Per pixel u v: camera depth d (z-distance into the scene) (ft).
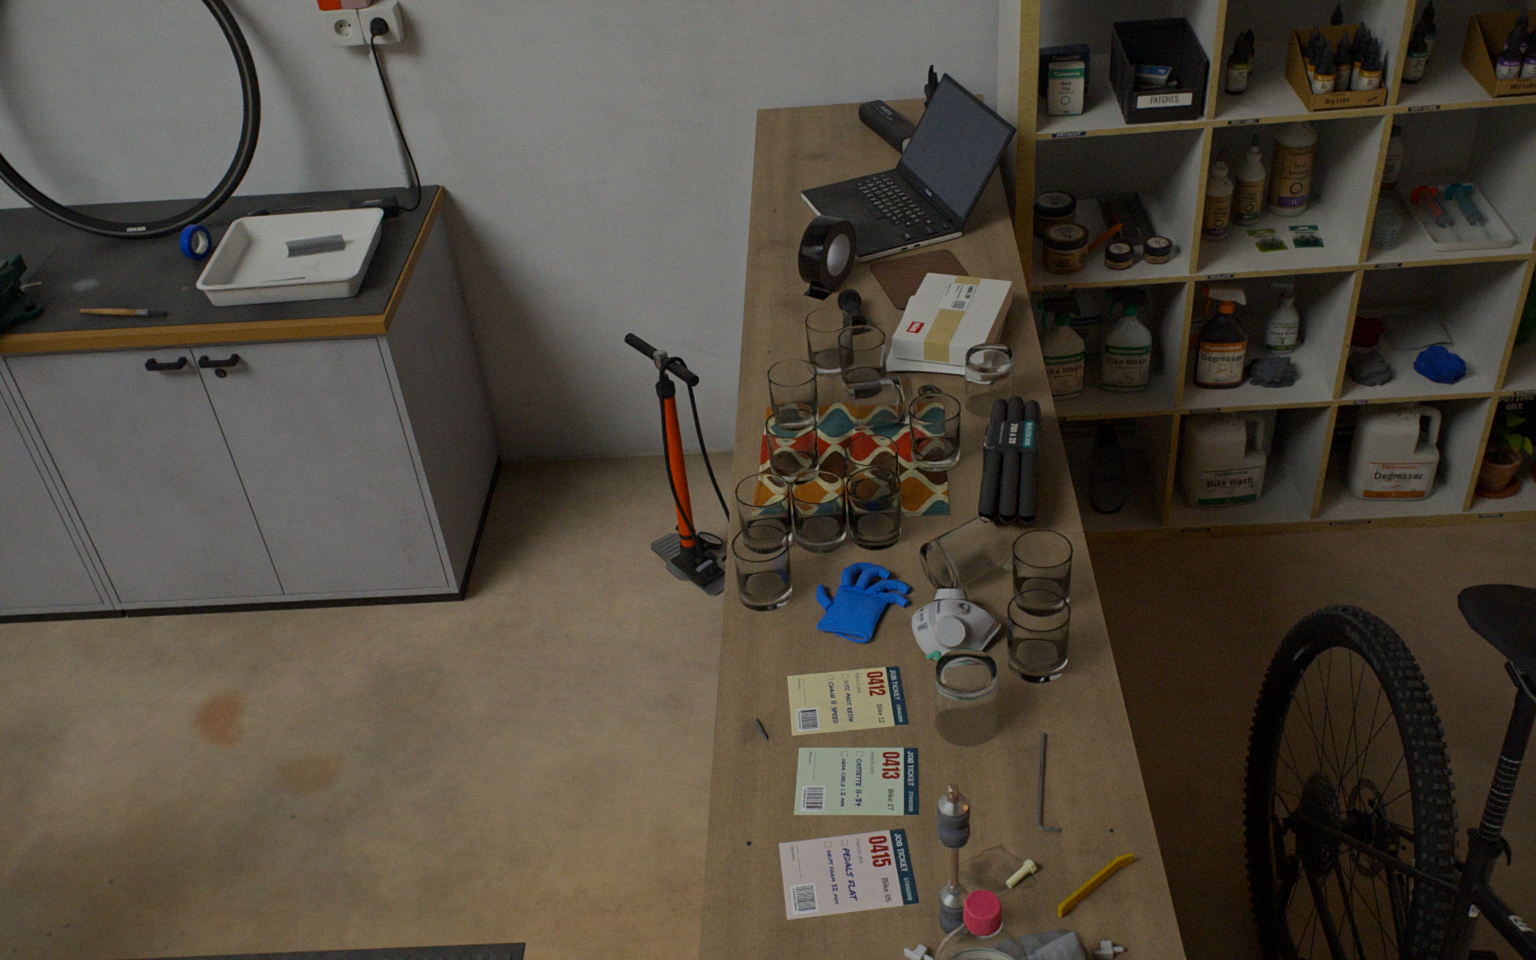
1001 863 5.486
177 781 10.632
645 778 10.290
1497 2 10.846
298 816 10.276
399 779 10.472
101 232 11.380
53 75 11.372
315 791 10.447
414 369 10.943
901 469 7.454
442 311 11.758
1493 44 10.025
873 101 10.776
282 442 10.913
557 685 11.094
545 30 11.070
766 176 10.277
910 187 9.841
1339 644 8.104
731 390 13.005
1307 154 10.659
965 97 9.545
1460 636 10.780
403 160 11.666
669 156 11.662
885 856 5.549
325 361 10.472
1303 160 10.679
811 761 5.951
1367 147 10.060
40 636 12.022
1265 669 10.664
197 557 11.609
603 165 11.720
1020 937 5.103
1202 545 11.792
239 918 9.628
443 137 11.605
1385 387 11.127
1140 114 9.723
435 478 11.317
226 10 10.780
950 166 9.532
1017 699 6.138
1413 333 11.612
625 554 12.267
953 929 5.113
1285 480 12.168
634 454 13.400
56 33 11.173
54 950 9.554
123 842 10.221
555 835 9.954
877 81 11.261
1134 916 5.263
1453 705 10.261
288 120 11.548
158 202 11.940
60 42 11.214
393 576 11.698
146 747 10.928
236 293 10.391
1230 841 9.490
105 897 9.857
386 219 11.405
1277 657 8.840
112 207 11.926
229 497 11.237
